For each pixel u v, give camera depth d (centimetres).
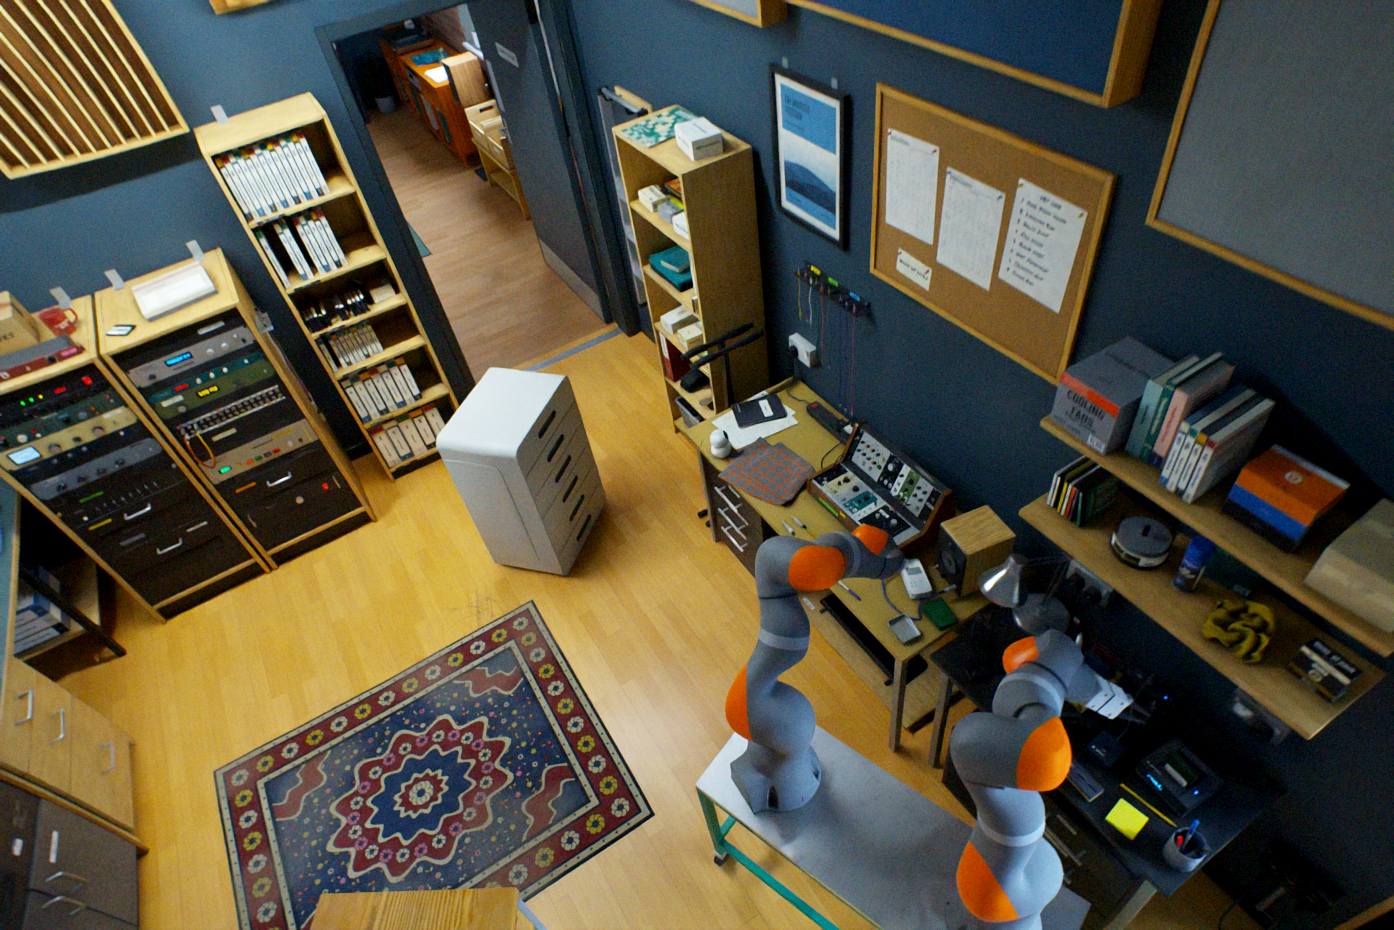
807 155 277.3
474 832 306.5
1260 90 139.6
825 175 273.6
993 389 251.2
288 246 352.9
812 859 226.6
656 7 322.1
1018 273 218.9
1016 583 223.0
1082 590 259.4
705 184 302.5
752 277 341.1
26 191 321.3
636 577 382.4
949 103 214.2
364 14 345.0
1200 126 151.0
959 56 191.5
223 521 383.0
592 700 339.9
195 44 321.6
